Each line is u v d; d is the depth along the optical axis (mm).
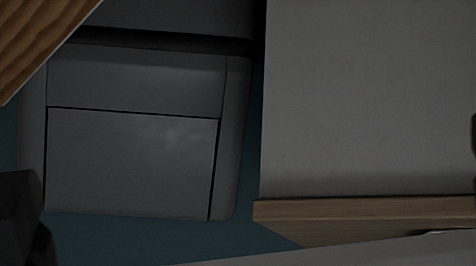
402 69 1484
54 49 1245
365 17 1519
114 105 1696
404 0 1506
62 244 2156
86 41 1664
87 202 1773
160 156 1742
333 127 1497
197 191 1775
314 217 1453
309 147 1502
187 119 1714
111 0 1687
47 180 1751
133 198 1774
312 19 1545
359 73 1503
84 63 1662
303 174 1496
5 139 2255
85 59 1661
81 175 1750
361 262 91
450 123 1445
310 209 1458
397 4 1508
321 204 1454
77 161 1738
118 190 1766
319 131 1502
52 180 1751
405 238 95
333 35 1529
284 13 1561
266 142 1525
